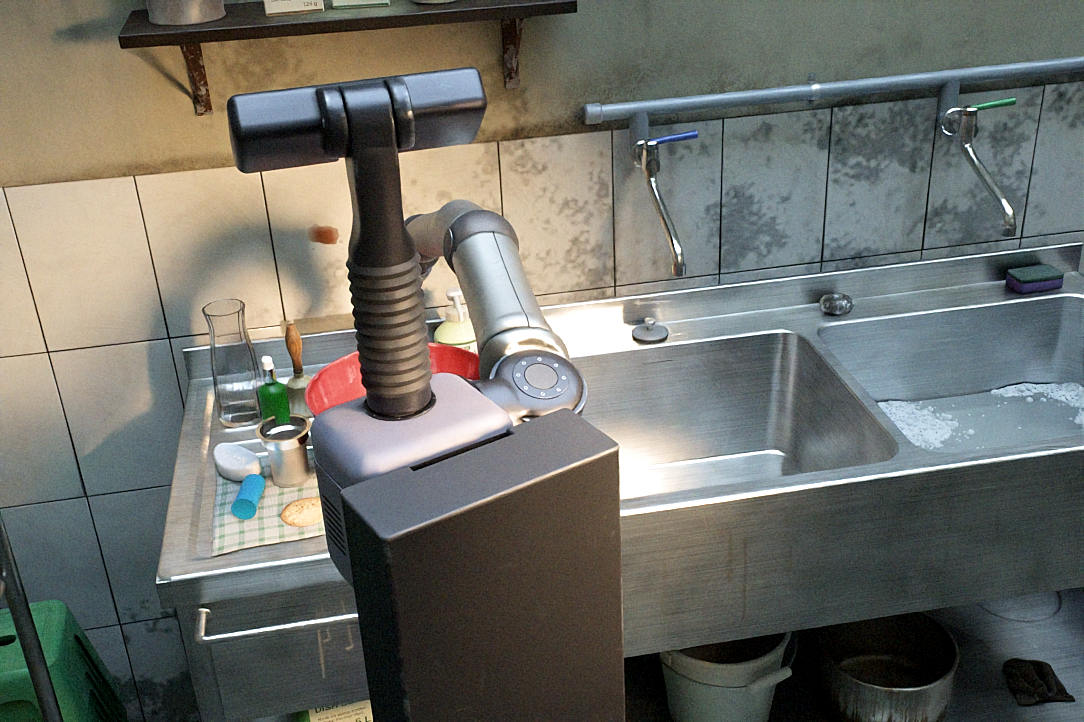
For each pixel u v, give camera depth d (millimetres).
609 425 2254
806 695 2274
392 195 1035
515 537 1029
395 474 1032
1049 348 2361
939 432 2239
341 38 1958
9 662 1987
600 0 2007
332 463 1115
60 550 2287
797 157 2201
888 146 2225
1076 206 2356
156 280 2087
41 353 2108
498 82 2037
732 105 2088
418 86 1051
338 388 1884
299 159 1071
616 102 2091
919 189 2277
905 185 2267
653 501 1764
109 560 2316
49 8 1861
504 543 1025
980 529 1885
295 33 1768
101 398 2163
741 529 1800
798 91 2099
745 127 2155
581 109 2085
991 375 2363
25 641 1595
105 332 2109
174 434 2221
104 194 2002
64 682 2002
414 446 1091
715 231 2238
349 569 1163
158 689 2473
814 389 2182
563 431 1082
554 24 2011
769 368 2266
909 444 1871
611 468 1063
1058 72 2176
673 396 2254
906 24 2125
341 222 2097
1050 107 2249
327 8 1838
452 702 1061
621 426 2260
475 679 1066
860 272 2313
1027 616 2446
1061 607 2466
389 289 1068
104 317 2096
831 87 2107
